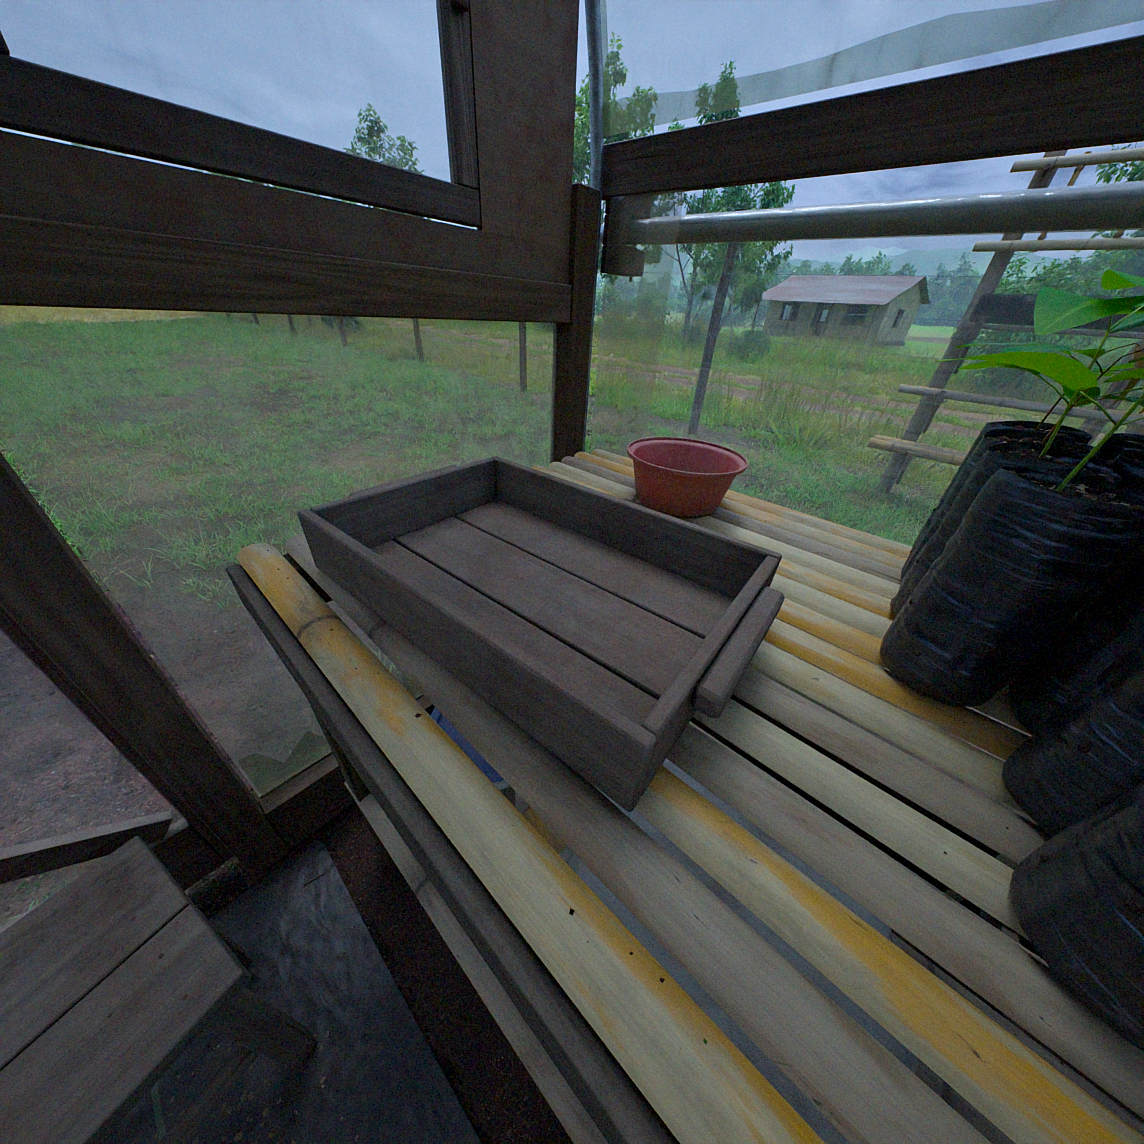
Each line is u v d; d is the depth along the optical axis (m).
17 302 0.387
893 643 0.363
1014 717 0.343
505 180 0.685
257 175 0.473
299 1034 0.630
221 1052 0.667
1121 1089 0.177
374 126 6.702
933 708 0.343
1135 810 0.179
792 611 0.445
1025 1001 0.195
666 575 0.471
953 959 0.209
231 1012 0.497
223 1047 0.671
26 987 0.444
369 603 0.392
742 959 0.199
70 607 0.494
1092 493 0.278
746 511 0.670
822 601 0.464
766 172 0.659
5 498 0.425
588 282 0.885
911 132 0.546
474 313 0.726
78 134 0.379
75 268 0.403
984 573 0.292
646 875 0.227
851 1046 0.178
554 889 0.219
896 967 0.201
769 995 0.190
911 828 0.257
